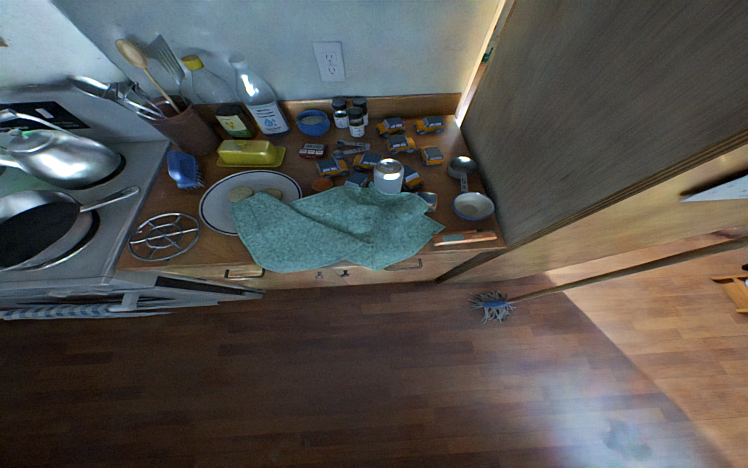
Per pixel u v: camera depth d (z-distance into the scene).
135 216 0.658
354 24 0.583
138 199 0.681
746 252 1.502
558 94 0.433
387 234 0.580
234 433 1.099
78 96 0.652
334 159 0.692
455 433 1.089
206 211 0.646
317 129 0.757
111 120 0.724
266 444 1.079
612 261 1.484
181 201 0.685
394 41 0.625
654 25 0.286
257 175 0.709
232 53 0.631
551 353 1.242
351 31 0.597
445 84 0.755
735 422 1.096
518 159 0.563
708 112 0.249
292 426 1.109
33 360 1.256
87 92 0.585
